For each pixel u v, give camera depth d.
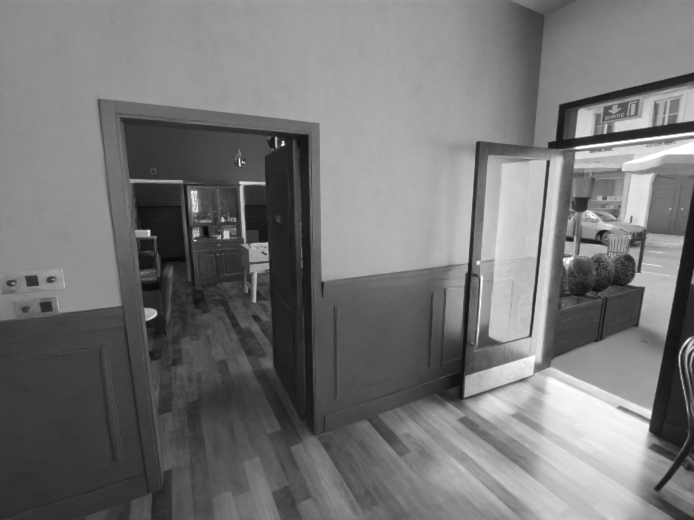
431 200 2.542
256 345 3.857
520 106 2.845
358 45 2.069
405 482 1.978
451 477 2.013
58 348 1.592
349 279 2.277
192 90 1.687
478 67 2.556
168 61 1.619
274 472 2.051
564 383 3.045
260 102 1.851
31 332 1.524
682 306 2.176
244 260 5.646
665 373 2.283
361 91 2.128
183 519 1.739
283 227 2.550
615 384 3.021
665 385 2.287
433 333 2.772
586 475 2.016
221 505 1.823
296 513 1.779
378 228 2.354
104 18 1.479
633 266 4.246
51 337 1.572
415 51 2.269
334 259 2.228
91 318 1.615
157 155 6.274
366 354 2.481
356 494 1.897
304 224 2.192
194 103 1.701
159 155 6.290
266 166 2.965
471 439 2.336
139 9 1.533
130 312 1.706
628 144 2.533
